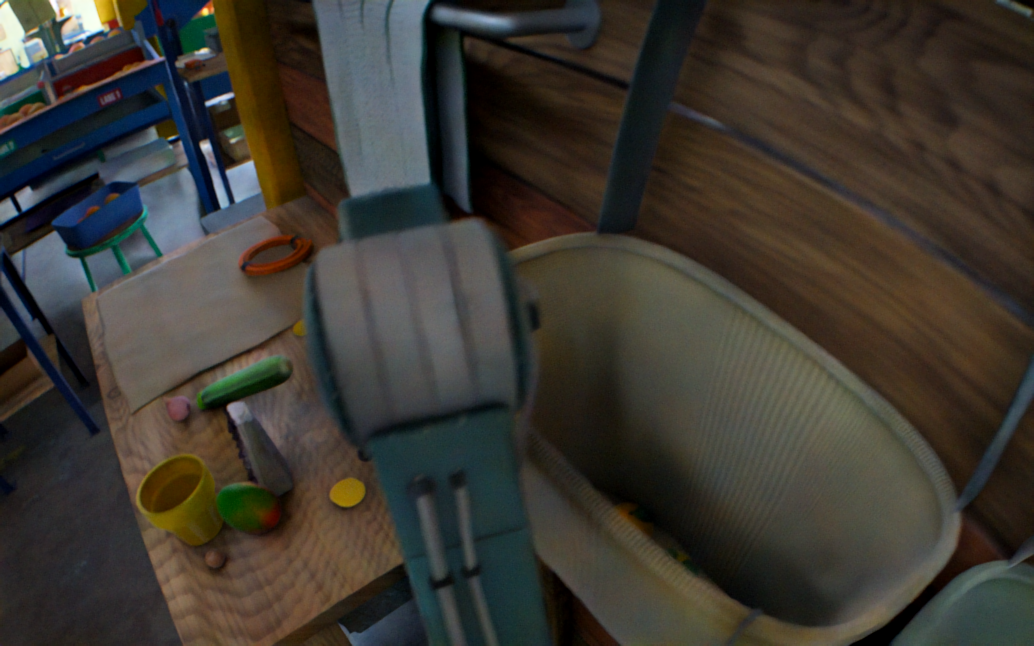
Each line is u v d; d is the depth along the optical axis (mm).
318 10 443
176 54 2244
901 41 233
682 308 505
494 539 281
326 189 1025
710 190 407
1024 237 263
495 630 306
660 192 445
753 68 309
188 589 674
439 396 234
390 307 205
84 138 1631
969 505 406
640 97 350
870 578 484
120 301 920
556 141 489
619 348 581
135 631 1493
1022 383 281
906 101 258
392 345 211
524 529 285
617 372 610
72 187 2011
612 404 651
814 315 414
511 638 312
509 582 295
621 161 404
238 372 767
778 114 322
